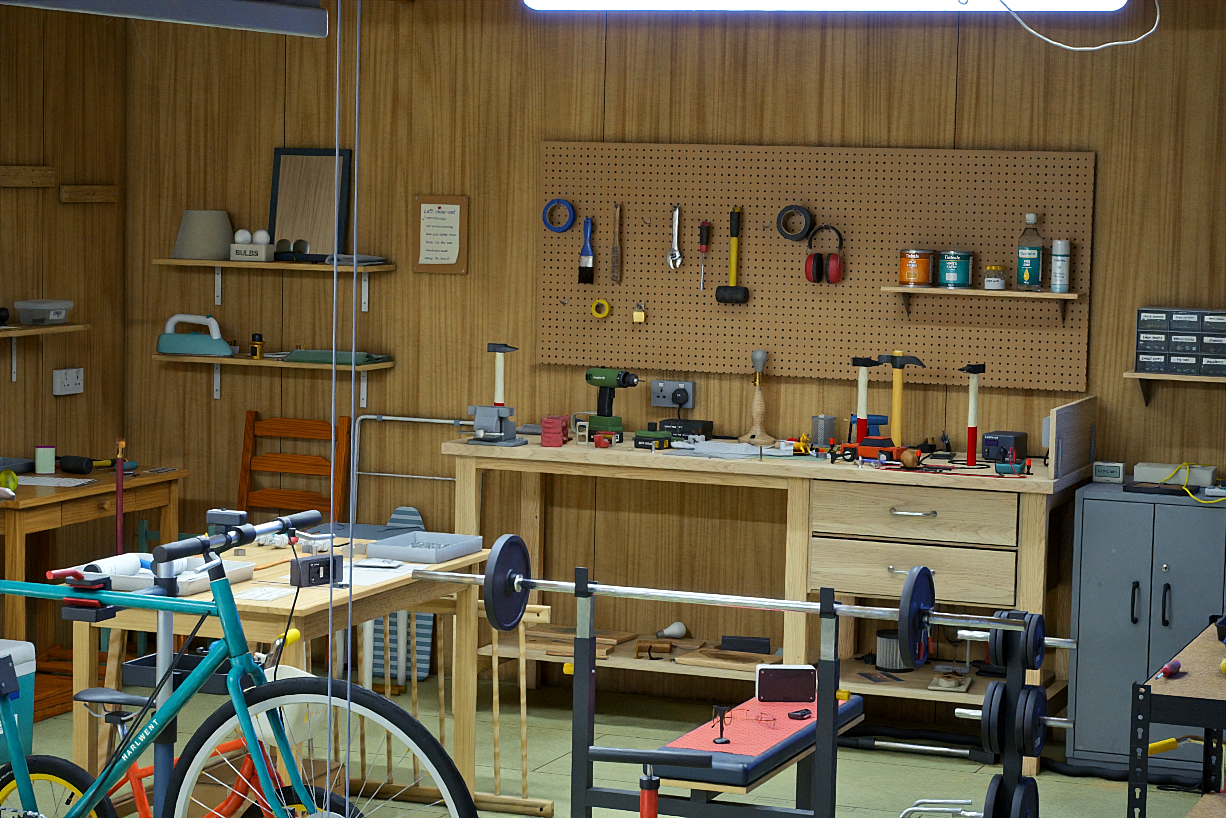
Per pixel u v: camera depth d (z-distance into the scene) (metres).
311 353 9.577
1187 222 8.649
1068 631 8.793
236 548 7.541
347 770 2.565
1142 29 8.656
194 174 9.943
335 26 9.691
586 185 9.358
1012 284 8.842
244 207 9.877
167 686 5.690
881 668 8.785
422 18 9.566
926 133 8.936
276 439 9.899
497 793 7.697
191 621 6.733
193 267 9.972
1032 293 8.695
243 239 9.621
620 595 6.451
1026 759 8.319
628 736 8.755
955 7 7.768
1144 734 5.160
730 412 9.255
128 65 10.010
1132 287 8.727
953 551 8.345
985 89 8.854
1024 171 8.801
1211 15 8.575
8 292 9.390
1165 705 5.144
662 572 9.387
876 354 9.025
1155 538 8.253
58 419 9.719
